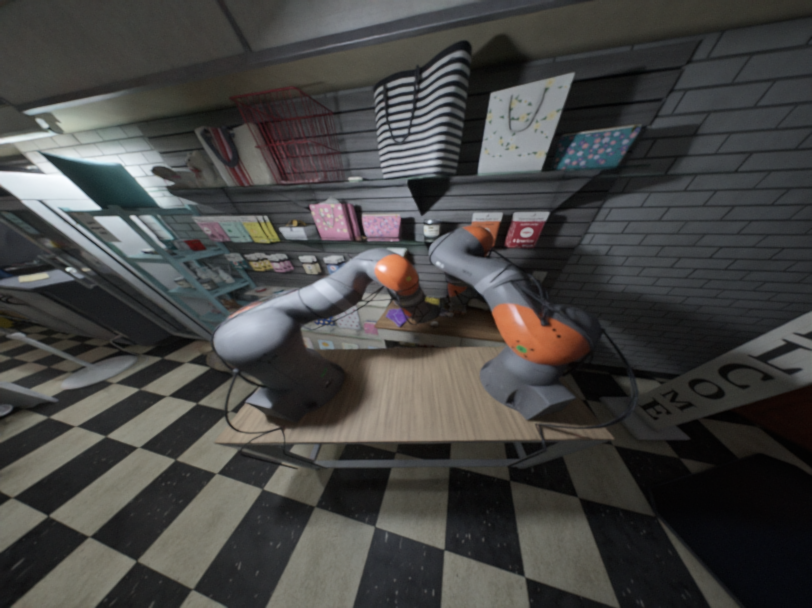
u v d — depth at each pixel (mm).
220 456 1074
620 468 985
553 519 834
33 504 916
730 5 437
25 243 1504
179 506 898
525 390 545
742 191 694
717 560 721
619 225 840
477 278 526
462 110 550
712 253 842
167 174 883
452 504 883
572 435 523
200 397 1410
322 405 614
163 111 849
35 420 1284
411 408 602
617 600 664
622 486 924
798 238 751
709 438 1097
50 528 845
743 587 670
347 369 750
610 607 653
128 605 677
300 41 485
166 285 1536
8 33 552
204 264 1617
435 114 530
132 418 1281
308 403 605
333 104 745
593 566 726
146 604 678
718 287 934
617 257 932
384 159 712
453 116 540
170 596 691
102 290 1553
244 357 393
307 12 443
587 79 593
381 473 990
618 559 739
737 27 496
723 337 1115
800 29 480
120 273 1318
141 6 470
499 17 412
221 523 847
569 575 710
